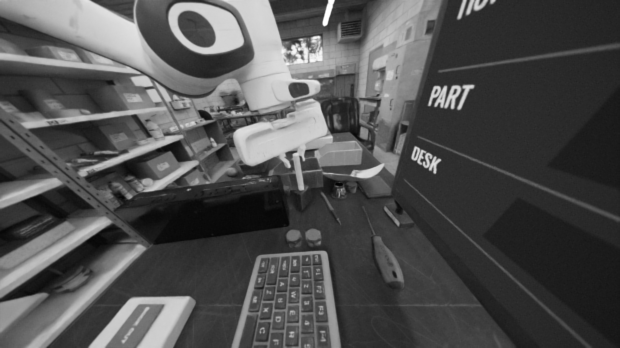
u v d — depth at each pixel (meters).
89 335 0.225
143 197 0.324
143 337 0.197
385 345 0.188
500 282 0.100
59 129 1.151
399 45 2.103
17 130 0.757
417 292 0.231
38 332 0.811
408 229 0.329
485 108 0.099
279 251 0.314
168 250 0.344
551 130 0.073
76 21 0.177
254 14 0.192
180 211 0.308
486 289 0.110
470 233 0.117
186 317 0.224
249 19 0.191
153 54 0.161
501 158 0.093
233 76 0.232
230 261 0.305
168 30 0.147
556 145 0.072
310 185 0.497
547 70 0.072
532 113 0.079
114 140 1.322
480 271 0.112
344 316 0.215
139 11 0.142
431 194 0.153
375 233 0.328
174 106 2.140
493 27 0.091
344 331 0.202
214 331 0.215
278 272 0.264
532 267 0.084
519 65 0.082
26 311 0.277
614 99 0.057
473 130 0.108
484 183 0.104
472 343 0.182
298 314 0.208
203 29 0.159
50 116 1.048
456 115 0.119
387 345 0.188
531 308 0.086
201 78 0.185
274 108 0.260
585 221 0.066
